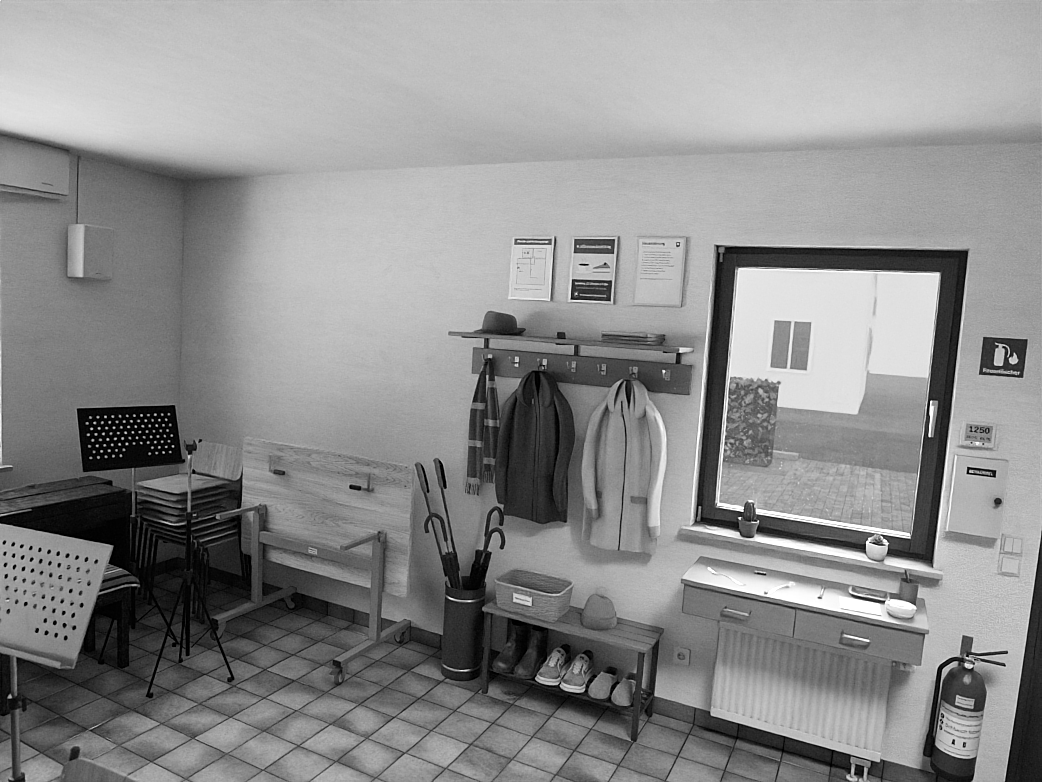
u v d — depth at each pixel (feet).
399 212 13.241
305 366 14.453
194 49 7.506
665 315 11.152
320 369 14.283
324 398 14.279
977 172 9.214
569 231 11.779
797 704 10.195
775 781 9.934
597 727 11.052
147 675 11.712
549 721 11.144
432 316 13.046
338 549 13.050
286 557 13.634
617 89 8.037
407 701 11.472
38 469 13.497
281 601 15.071
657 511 11.004
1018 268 9.075
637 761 10.228
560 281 11.899
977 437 9.301
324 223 14.037
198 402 15.902
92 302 14.137
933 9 5.570
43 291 13.271
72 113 10.416
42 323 13.312
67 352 13.787
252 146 12.024
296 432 14.659
